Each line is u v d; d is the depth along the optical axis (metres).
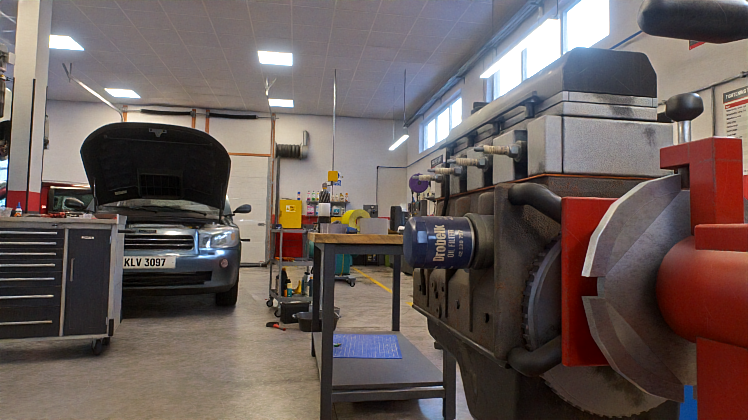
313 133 12.580
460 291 0.713
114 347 3.415
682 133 0.469
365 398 2.123
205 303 5.543
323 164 12.582
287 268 10.995
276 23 7.096
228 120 12.231
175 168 5.388
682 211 0.462
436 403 2.412
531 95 0.604
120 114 11.504
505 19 6.824
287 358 3.215
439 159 9.984
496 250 0.556
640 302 0.449
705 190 0.428
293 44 7.885
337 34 7.454
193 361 3.095
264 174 12.219
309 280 4.902
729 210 0.421
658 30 0.254
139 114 11.875
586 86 0.581
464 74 8.468
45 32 6.043
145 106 11.909
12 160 5.742
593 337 0.449
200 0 6.421
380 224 2.182
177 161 5.318
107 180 5.301
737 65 3.226
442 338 0.857
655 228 0.456
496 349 0.549
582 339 0.496
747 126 3.125
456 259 0.656
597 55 0.586
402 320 4.700
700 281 0.391
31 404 2.285
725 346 0.383
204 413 2.222
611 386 0.543
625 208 0.451
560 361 0.504
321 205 2.813
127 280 4.366
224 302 5.289
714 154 0.421
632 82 0.592
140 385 2.599
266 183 12.216
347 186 12.659
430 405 2.383
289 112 12.392
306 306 4.505
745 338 0.357
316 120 12.611
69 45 8.064
